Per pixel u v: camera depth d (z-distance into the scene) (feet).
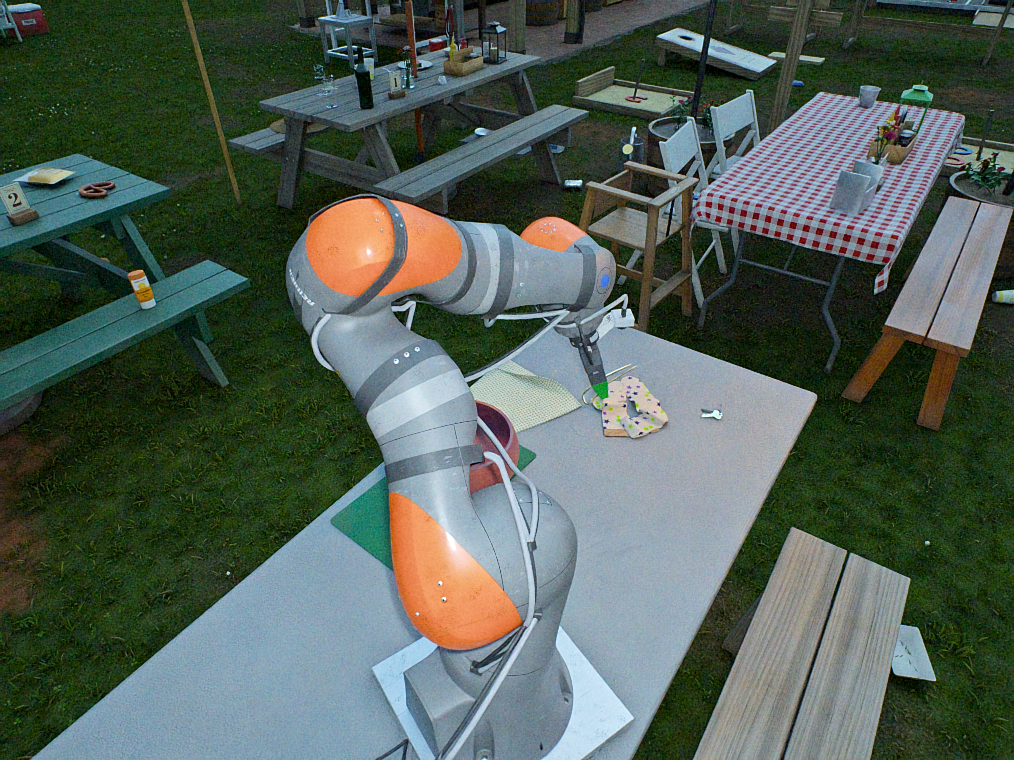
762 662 4.667
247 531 7.426
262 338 10.438
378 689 3.556
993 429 8.748
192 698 3.521
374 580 4.095
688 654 6.268
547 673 3.047
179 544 7.286
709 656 6.252
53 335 7.799
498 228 3.125
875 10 32.816
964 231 10.092
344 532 4.377
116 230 8.502
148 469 8.187
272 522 7.482
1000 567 7.042
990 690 6.001
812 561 5.340
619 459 4.922
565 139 14.551
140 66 24.302
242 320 10.849
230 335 10.505
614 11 33.100
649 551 4.265
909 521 7.531
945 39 27.646
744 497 4.627
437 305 3.050
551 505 2.704
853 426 8.796
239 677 3.610
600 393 4.062
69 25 30.021
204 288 8.657
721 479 4.762
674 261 12.439
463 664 2.937
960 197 11.565
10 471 8.165
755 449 5.005
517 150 13.041
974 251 9.575
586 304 3.386
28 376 7.178
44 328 10.666
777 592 5.113
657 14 32.426
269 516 7.596
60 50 26.320
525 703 3.018
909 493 7.864
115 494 7.865
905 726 5.750
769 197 8.756
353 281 2.514
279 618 3.891
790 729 4.431
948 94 21.218
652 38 28.122
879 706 4.426
